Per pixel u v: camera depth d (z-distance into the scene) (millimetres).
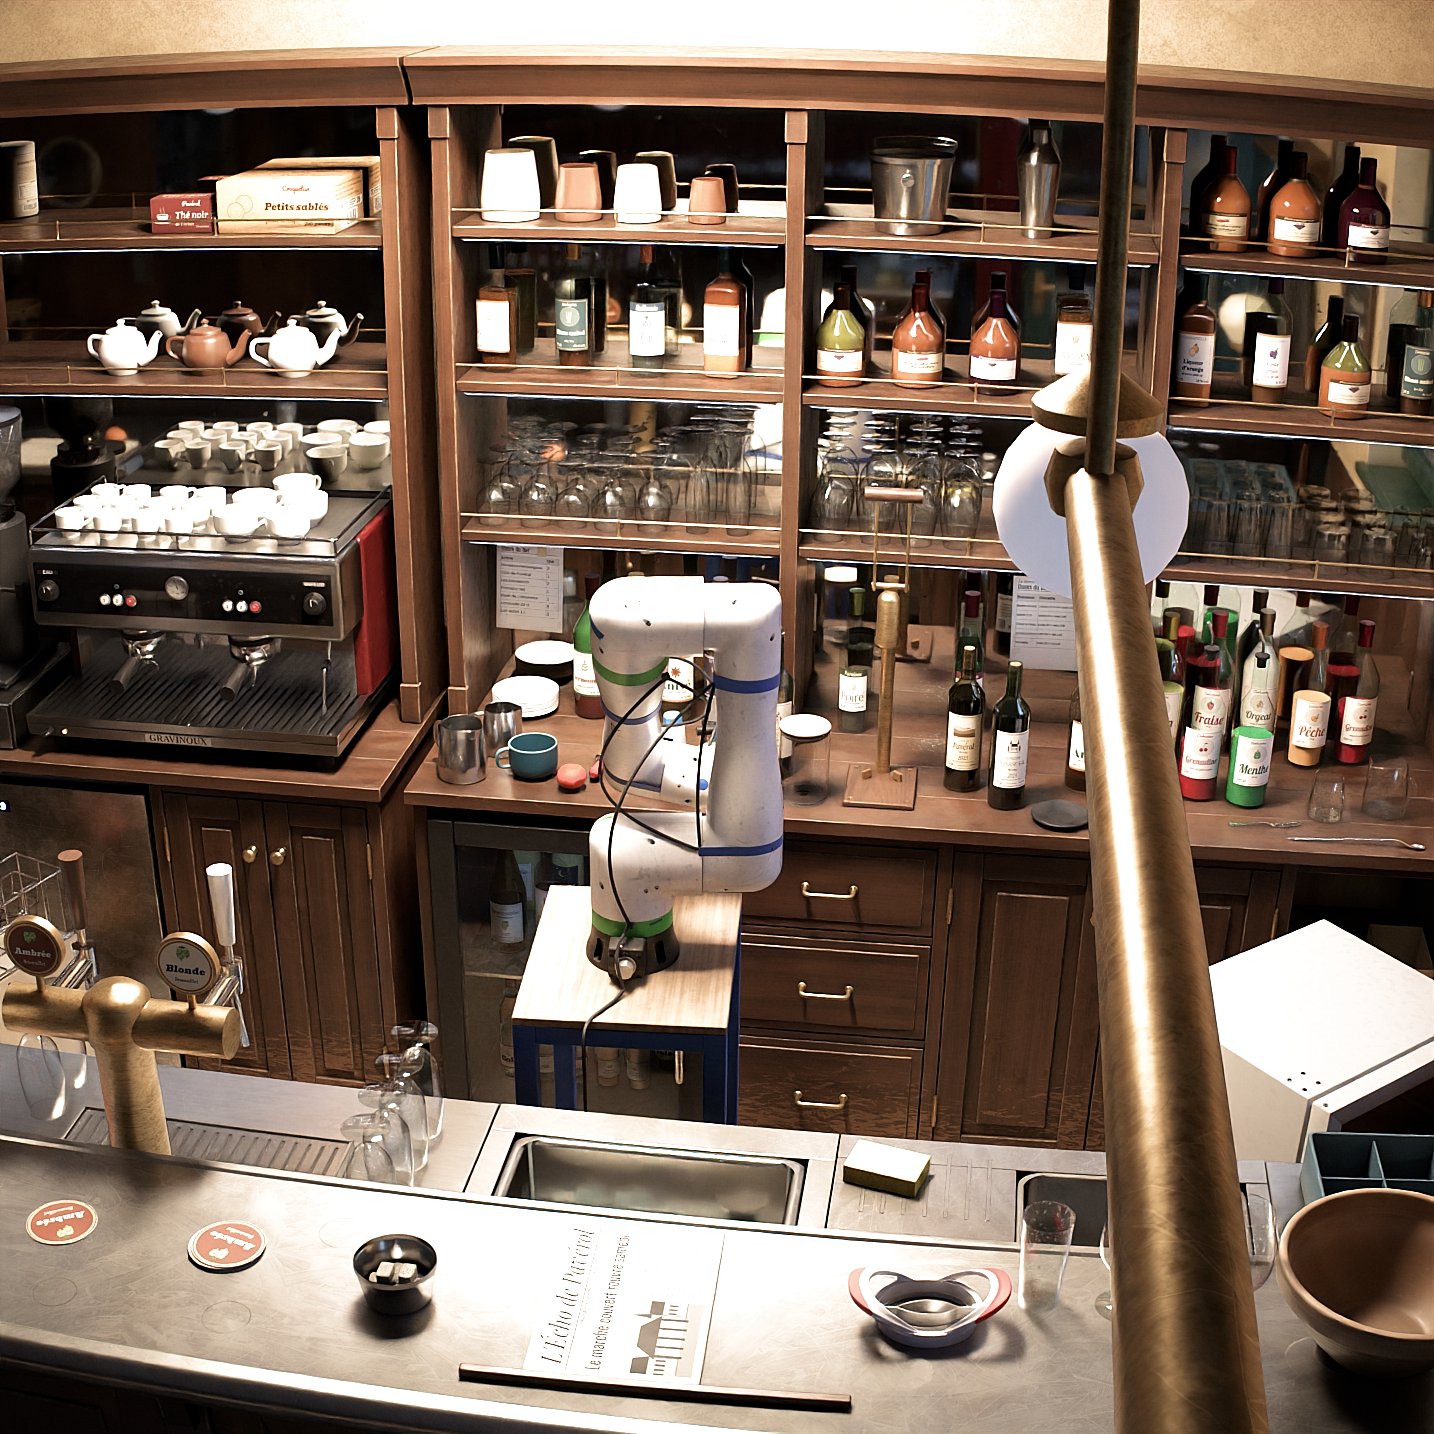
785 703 3952
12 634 4235
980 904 3908
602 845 3181
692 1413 2093
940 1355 2180
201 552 3967
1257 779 3866
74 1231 2353
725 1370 2160
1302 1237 2212
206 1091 3001
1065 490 654
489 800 3937
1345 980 3401
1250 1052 3195
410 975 4309
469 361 4060
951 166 3742
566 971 3249
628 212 3783
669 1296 2272
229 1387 2110
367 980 4184
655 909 3214
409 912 4274
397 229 3845
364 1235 2376
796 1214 2749
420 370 4081
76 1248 2324
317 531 4075
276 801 4044
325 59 3654
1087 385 1816
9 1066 3042
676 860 3170
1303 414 3815
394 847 4131
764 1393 2107
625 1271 2314
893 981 3992
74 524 4035
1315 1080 3112
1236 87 3431
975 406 3829
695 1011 3138
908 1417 2085
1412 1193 2230
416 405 4072
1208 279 3759
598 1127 2938
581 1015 3124
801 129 3648
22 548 4204
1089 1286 2289
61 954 2482
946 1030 4024
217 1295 2257
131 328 4133
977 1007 4002
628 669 3095
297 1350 2173
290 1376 2121
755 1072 4127
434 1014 4192
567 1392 2122
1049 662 4235
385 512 4226
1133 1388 257
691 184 3839
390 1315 2237
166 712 4094
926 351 3884
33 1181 2447
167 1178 2468
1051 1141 4099
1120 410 1798
